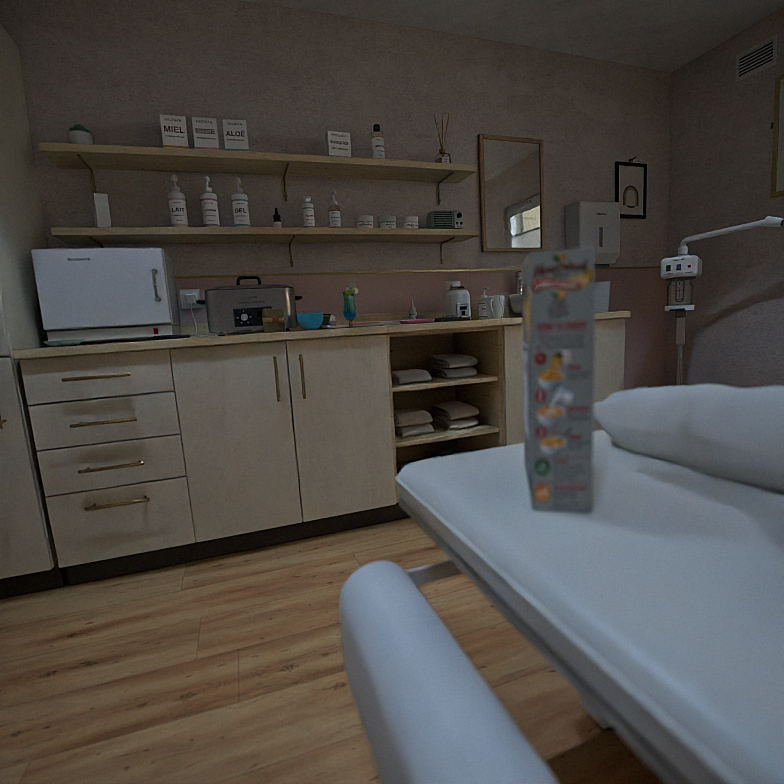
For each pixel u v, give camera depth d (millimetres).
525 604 438
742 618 344
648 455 740
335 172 2044
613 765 840
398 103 2169
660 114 2691
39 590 1559
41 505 1495
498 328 1983
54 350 1418
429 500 664
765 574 398
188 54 1855
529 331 555
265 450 1700
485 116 2324
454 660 505
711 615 351
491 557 500
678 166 2709
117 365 1501
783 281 2248
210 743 940
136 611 1421
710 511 529
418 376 1973
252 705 1035
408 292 2309
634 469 687
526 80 2373
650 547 459
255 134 1981
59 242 1795
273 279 2085
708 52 2455
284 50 1973
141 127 1836
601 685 347
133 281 1609
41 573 1555
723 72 2395
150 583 1582
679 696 290
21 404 1440
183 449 1621
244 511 1703
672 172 2751
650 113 2666
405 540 1796
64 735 973
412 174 2137
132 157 1713
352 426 1800
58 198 1774
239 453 1670
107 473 1532
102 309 1588
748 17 2168
